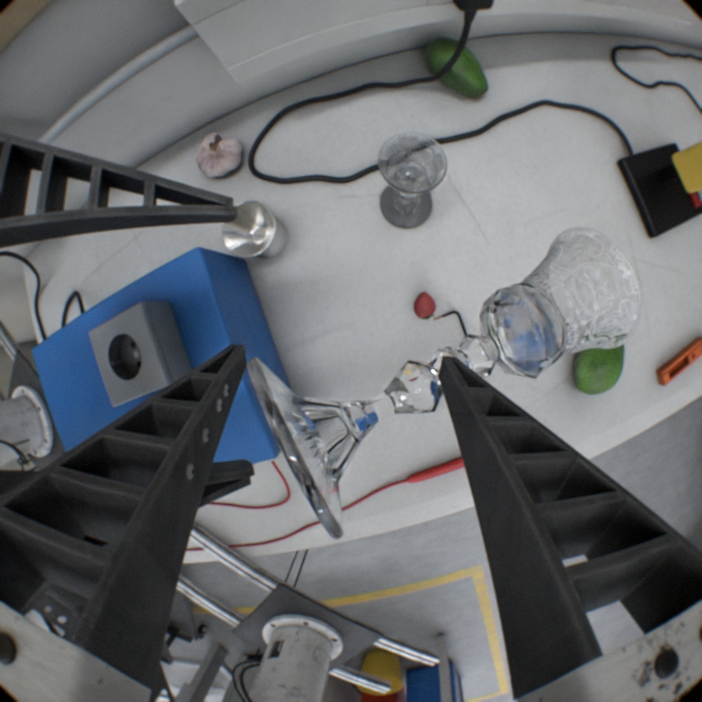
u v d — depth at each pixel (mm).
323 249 410
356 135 389
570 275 114
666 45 290
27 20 98
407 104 376
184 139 409
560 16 290
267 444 318
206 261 309
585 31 320
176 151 413
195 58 272
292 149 398
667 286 363
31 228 56
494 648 1397
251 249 371
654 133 333
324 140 393
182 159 413
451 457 424
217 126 403
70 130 274
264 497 457
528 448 71
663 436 1180
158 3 175
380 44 345
